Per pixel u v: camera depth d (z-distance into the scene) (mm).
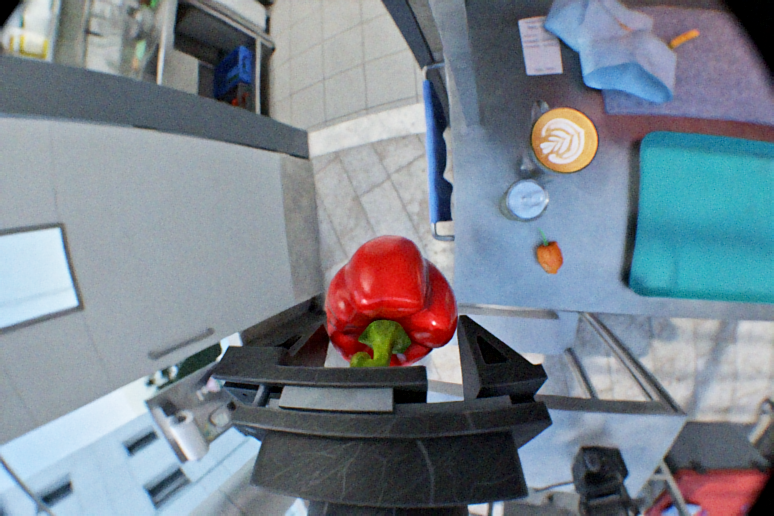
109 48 843
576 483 340
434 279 137
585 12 191
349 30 1184
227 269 1056
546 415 53
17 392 316
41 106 338
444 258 1311
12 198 315
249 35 1238
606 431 343
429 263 158
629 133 237
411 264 126
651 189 239
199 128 863
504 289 390
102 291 578
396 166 1305
